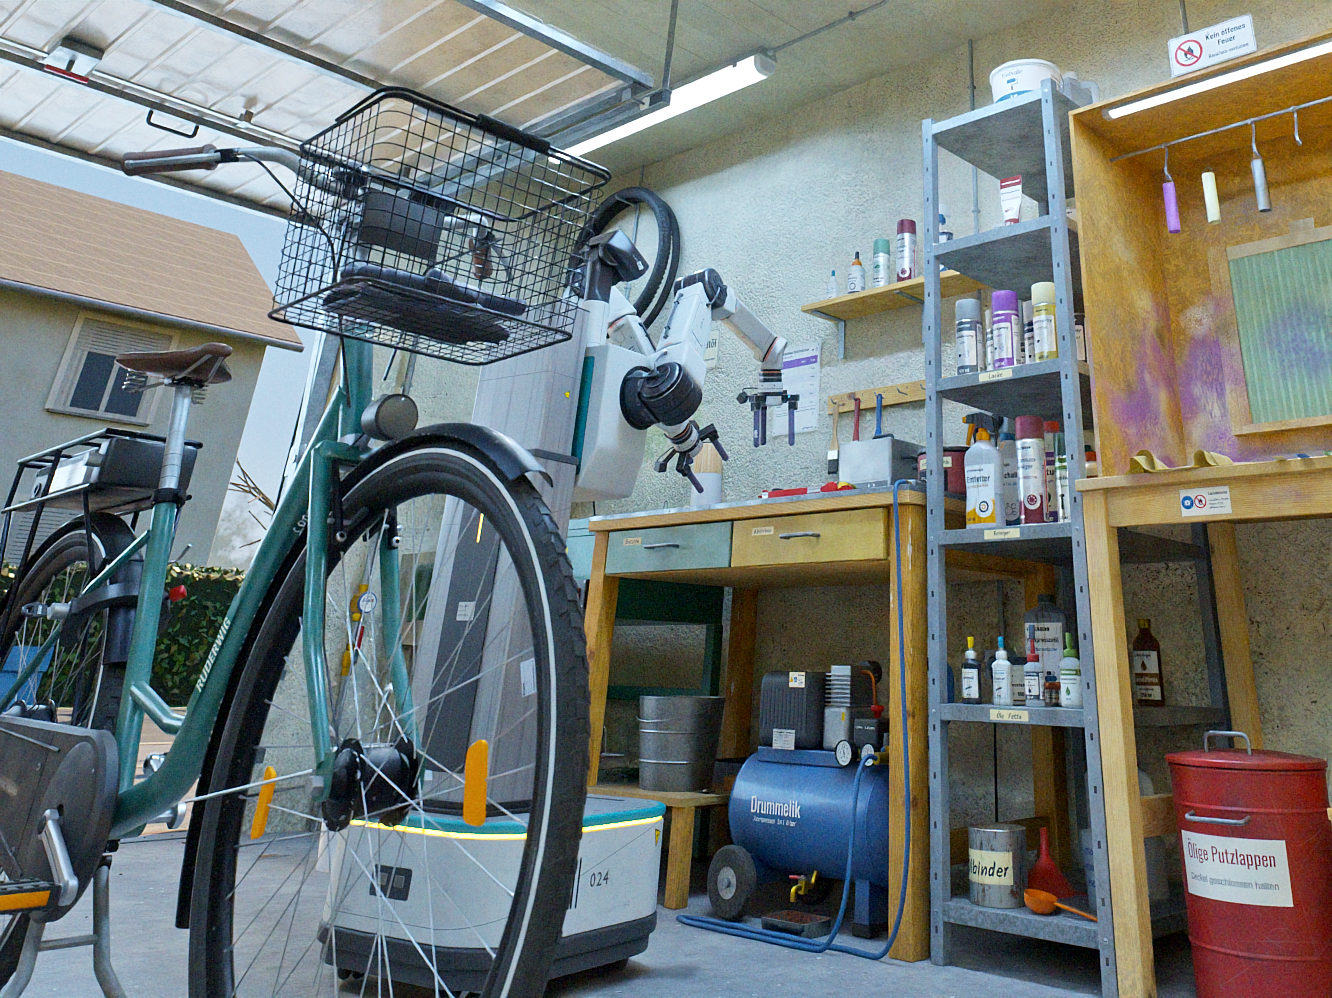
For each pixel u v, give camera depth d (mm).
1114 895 1894
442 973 1743
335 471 1382
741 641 3380
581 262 4763
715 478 3074
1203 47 2505
